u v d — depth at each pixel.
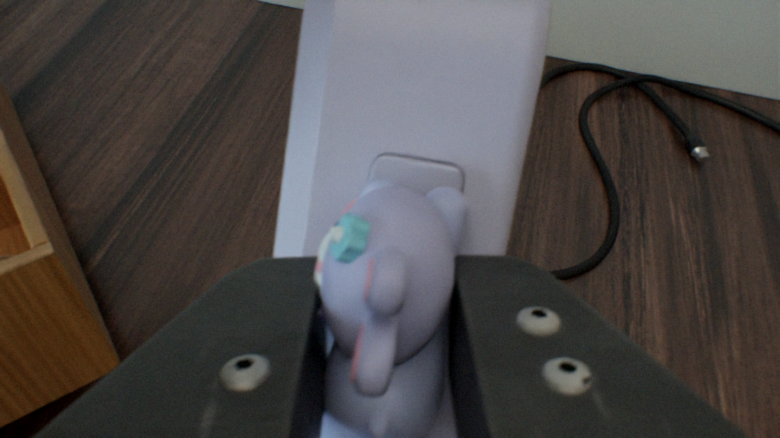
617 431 0.069
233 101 0.562
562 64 0.627
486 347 0.083
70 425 0.070
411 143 0.113
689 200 0.522
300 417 0.078
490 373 0.078
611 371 0.079
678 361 0.428
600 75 0.620
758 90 0.610
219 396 0.074
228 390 0.075
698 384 0.418
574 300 0.094
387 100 0.111
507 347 0.083
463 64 0.109
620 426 0.070
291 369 0.079
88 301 0.329
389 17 0.108
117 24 0.621
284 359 0.081
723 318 0.452
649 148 0.559
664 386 0.076
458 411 0.099
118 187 0.491
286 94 0.572
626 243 0.489
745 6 0.551
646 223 0.503
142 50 0.598
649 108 0.593
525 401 0.074
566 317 0.090
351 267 0.088
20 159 0.340
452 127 0.112
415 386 0.102
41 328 0.298
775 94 0.610
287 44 0.619
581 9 0.587
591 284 0.463
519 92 0.110
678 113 0.592
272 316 0.090
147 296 0.432
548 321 0.087
